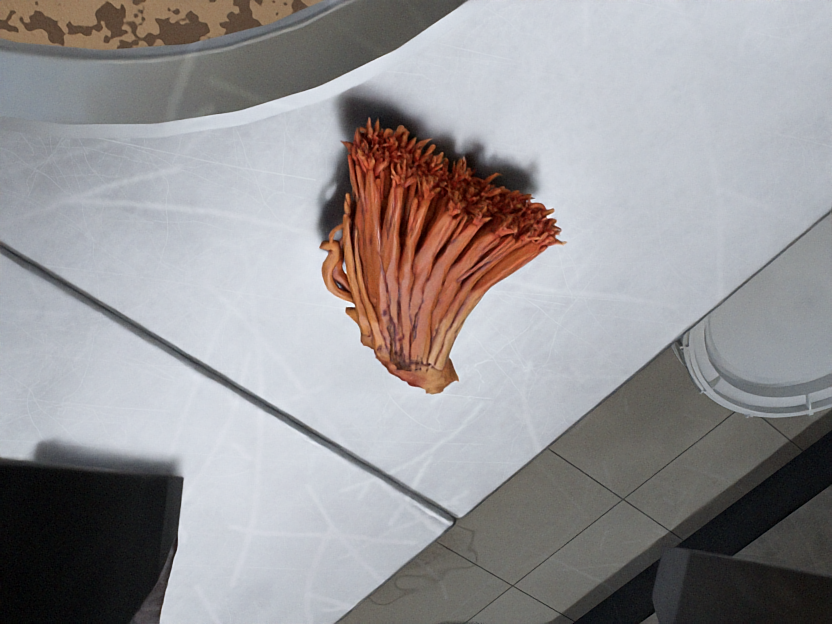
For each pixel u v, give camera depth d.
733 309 1.297
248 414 0.447
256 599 0.511
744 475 1.809
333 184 0.392
